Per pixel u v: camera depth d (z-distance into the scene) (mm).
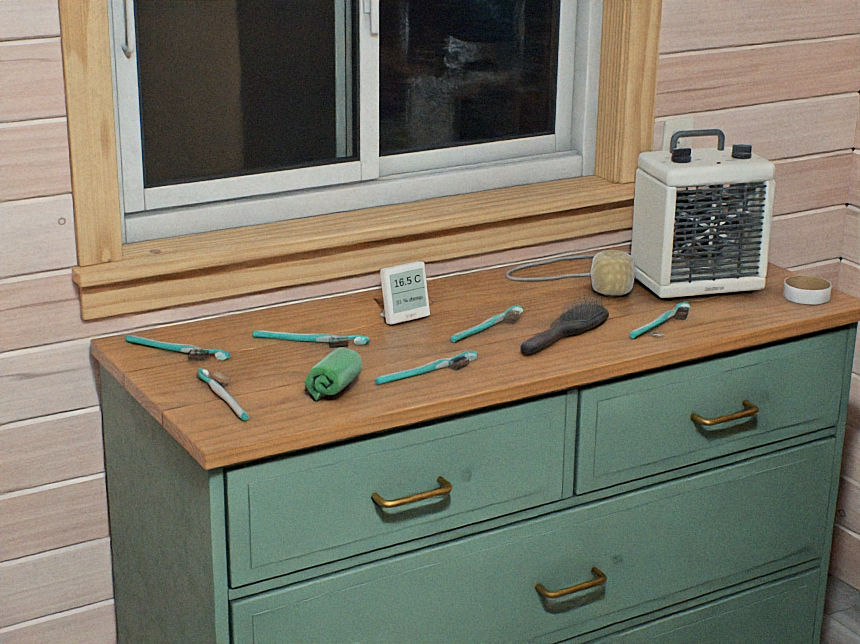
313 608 2184
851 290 3211
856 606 3292
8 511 2422
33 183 2275
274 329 2427
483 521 2308
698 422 2441
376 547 2210
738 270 2586
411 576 2259
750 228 2586
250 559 2103
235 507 2064
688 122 2883
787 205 3093
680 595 2578
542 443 2309
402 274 2442
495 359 2318
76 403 2423
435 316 2493
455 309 2527
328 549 2166
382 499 2155
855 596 3332
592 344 2382
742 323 2480
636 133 2814
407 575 2254
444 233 2666
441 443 2209
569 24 2808
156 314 2446
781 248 3123
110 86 2272
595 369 2298
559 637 2461
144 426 2244
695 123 2900
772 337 2473
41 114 2248
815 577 2748
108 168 2311
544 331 2386
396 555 2247
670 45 2810
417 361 2306
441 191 2731
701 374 2439
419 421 2160
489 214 2665
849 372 2627
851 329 2595
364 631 2246
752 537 2623
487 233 2714
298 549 2138
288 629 2173
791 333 2492
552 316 2500
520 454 2293
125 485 2382
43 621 2517
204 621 2151
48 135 2264
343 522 2163
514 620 2395
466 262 2728
